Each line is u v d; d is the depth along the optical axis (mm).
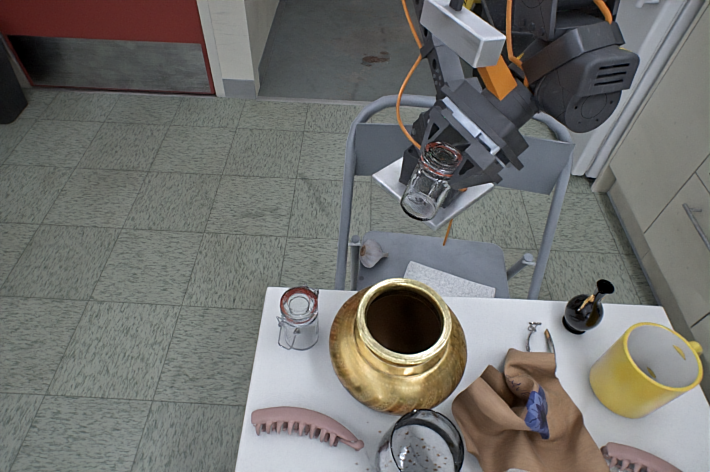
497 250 1100
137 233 1662
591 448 494
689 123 1352
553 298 1542
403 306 599
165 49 2047
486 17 2058
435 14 403
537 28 423
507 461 501
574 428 538
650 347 564
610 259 1657
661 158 1466
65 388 1292
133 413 1255
